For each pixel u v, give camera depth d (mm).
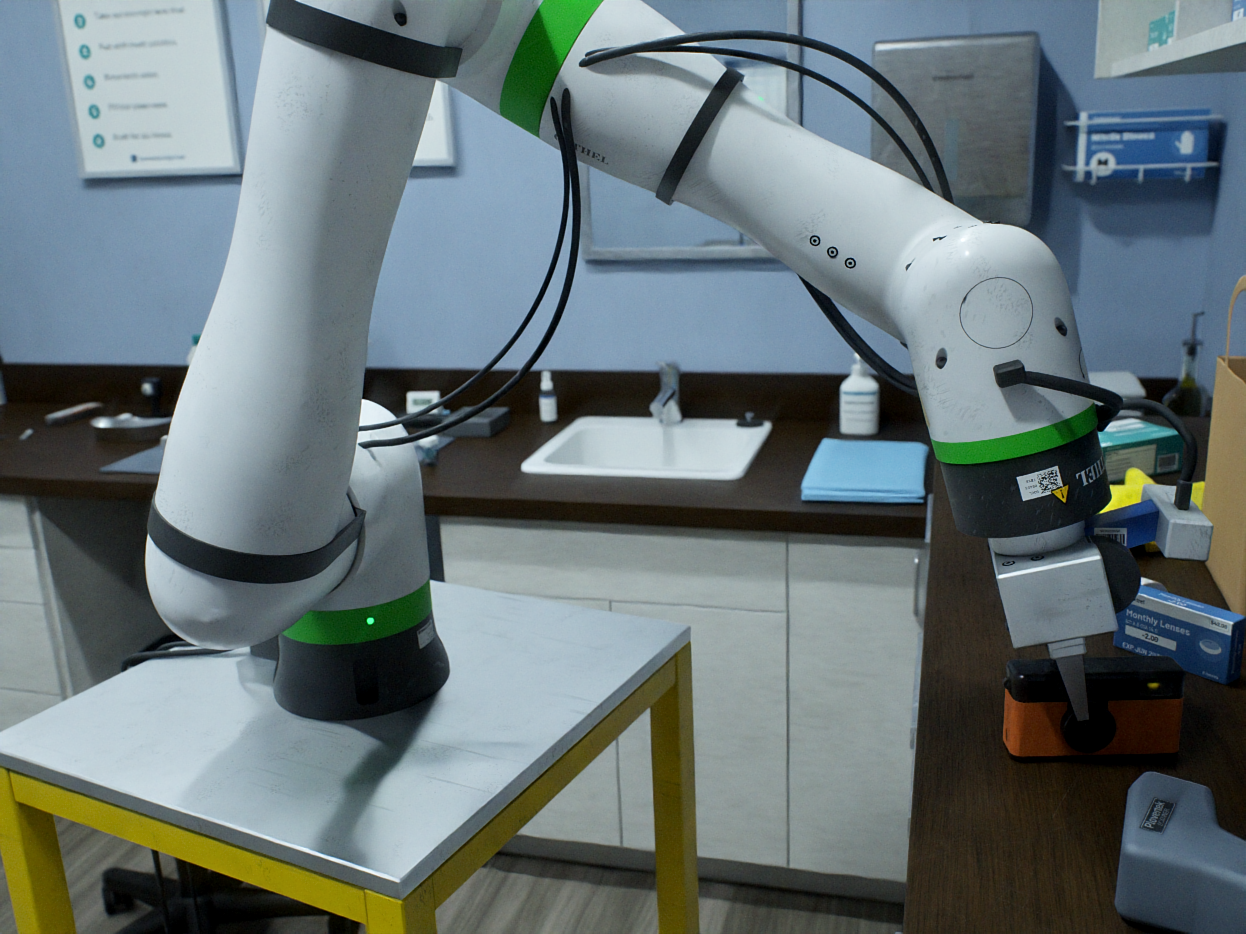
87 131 2727
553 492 2042
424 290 2629
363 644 984
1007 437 720
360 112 693
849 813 2037
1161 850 620
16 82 2756
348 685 986
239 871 853
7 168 2826
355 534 881
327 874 804
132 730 987
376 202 728
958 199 2160
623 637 1128
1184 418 1682
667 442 2429
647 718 2091
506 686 1037
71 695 2460
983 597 1084
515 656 1096
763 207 848
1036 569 733
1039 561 743
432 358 2669
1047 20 2158
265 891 2073
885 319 862
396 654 1000
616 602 2045
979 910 656
